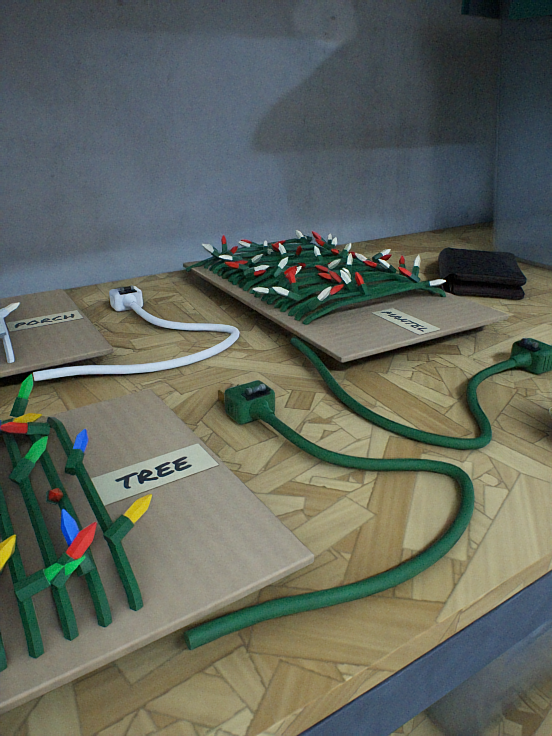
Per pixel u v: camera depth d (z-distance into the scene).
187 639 0.169
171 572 0.186
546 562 0.218
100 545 0.198
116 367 0.352
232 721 0.158
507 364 0.350
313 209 0.654
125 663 0.174
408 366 0.370
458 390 0.339
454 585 0.202
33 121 0.472
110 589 0.180
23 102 0.463
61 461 0.245
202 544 0.198
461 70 0.696
